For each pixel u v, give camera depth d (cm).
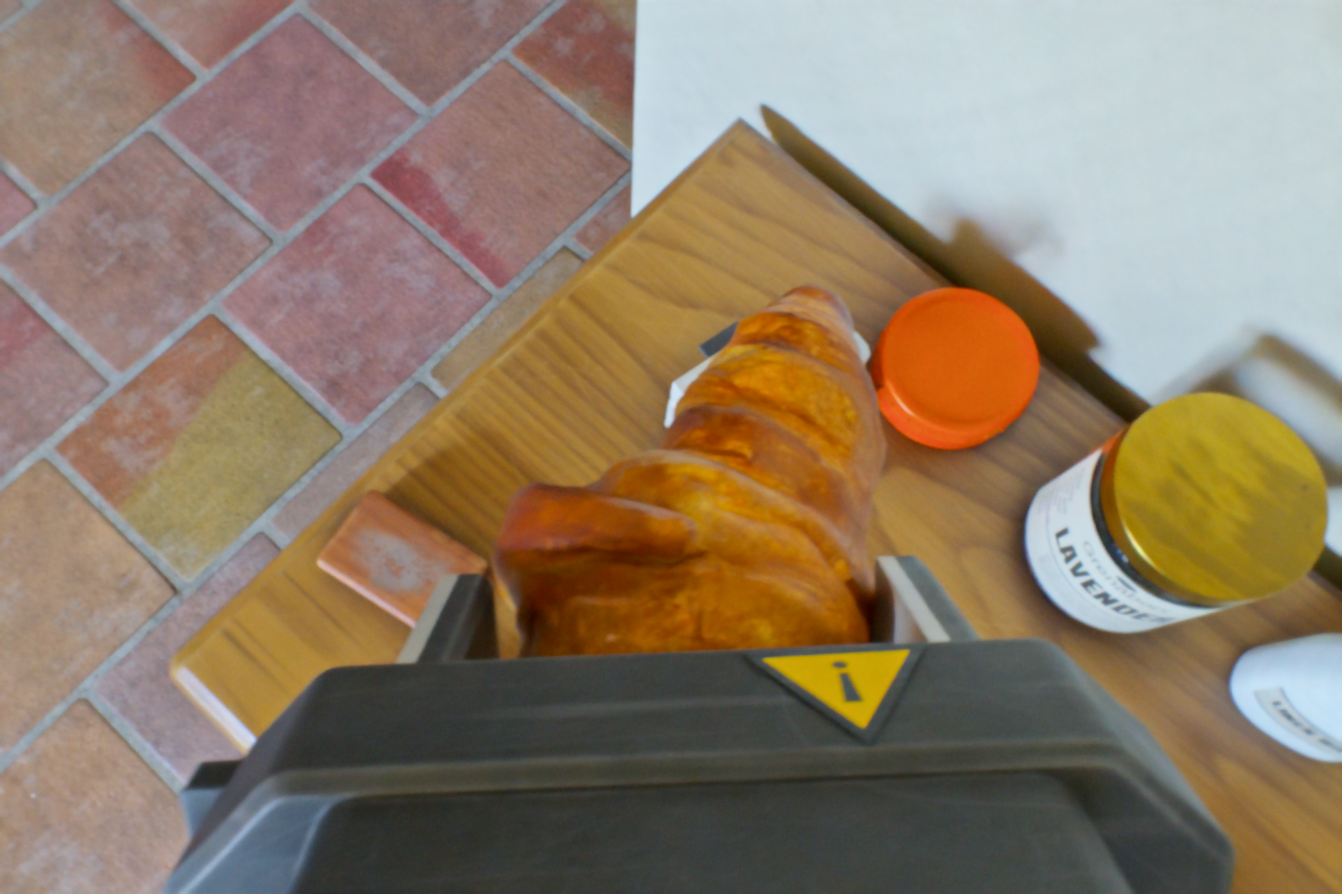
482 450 57.1
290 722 13.1
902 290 60.5
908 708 12.6
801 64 59.1
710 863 10.7
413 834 11.2
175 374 137.4
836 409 21.6
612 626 18.6
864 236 61.3
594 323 59.3
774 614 18.1
